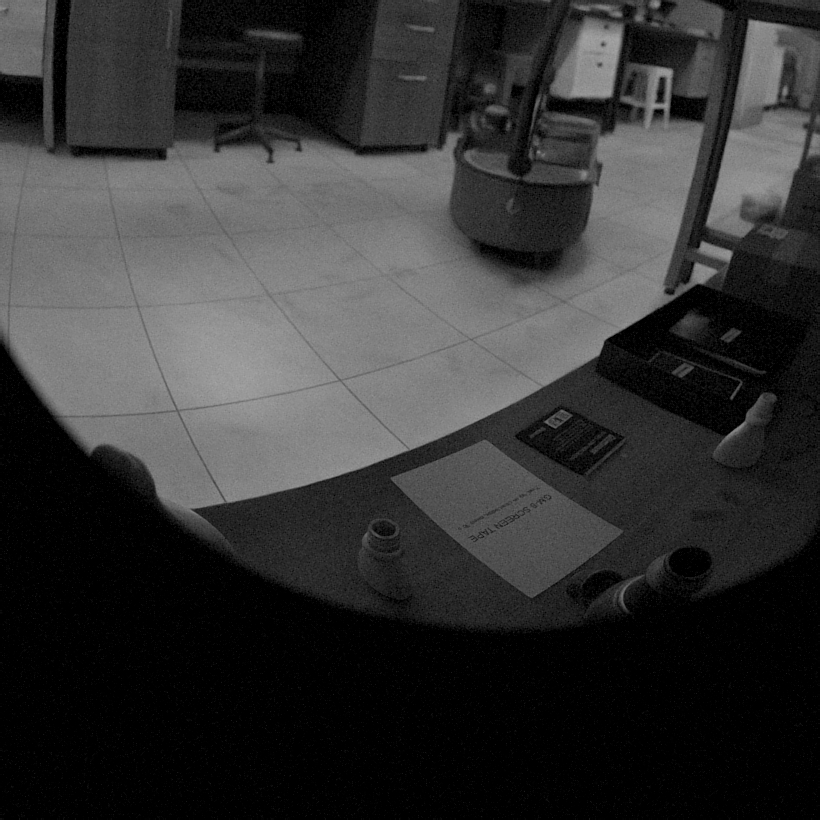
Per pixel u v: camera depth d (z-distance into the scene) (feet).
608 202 6.523
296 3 7.790
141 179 4.172
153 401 1.649
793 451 1.426
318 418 2.013
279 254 3.671
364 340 2.841
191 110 7.028
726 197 7.292
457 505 1.195
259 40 5.595
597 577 0.862
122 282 2.511
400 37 6.840
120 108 4.331
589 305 3.775
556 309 3.661
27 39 3.557
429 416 2.240
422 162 7.060
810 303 2.466
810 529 0.935
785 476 1.277
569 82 10.003
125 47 4.317
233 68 7.491
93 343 1.817
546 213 4.129
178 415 1.641
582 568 0.932
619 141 10.625
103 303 2.203
